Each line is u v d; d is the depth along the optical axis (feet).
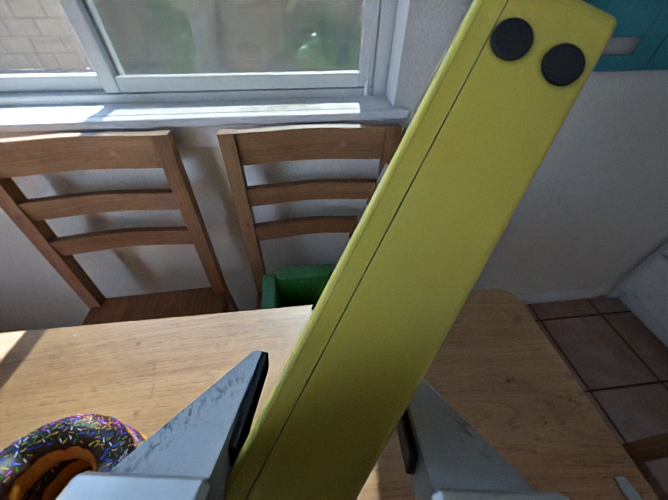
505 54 0.184
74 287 2.646
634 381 3.836
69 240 2.361
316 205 2.807
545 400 1.389
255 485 0.206
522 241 3.568
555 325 4.417
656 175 3.031
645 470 1.973
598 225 3.512
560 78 0.183
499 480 0.184
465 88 0.189
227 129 2.038
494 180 0.190
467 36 0.187
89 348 1.552
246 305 3.881
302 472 0.204
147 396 1.385
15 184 2.101
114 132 1.974
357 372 0.199
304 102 2.259
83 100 2.170
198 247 2.567
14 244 2.734
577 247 3.787
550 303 4.701
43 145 1.928
